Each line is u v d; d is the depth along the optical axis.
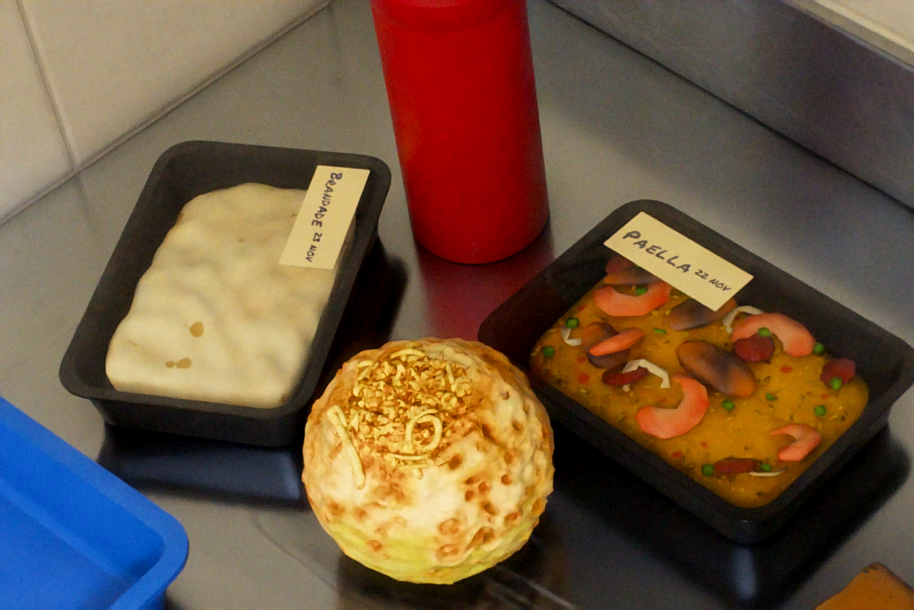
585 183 1.184
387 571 0.970
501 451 0.949
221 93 1.272
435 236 1.145
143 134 1.255
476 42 1.036
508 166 1.104
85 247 1.196
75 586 1.034
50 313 1.164
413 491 0.938
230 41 1.277
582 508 1.032
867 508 1.012
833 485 1.024
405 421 0.949
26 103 1.187
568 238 1.157
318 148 1.229
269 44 1.299
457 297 1.137
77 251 1.195
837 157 1.163
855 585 0.915
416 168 1.111
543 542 1.021
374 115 1.243
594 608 0.992
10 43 1.157
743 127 1.200
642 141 1.202
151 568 0.976
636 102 1.224
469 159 1.092
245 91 1.271
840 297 1.105
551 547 1.019
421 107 1.071
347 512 0.956
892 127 1.111
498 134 1.085
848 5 1.103
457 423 0.946
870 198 1.151
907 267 1.114
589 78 1.243
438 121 1.074
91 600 1.028
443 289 1.142
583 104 1.228
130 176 1.232
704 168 1.181
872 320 1.092
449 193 1.112
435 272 1.151
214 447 1.086
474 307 1.130
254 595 1.020
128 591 0.968
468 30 1.029
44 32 1.170
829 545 1.001
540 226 1.156
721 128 1.201
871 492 1.018
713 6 1.168
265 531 1.045
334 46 1.290
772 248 1.134
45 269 1.188
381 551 0.957
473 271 1.148
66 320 1.159
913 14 1.069
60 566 1.044
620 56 1.253
